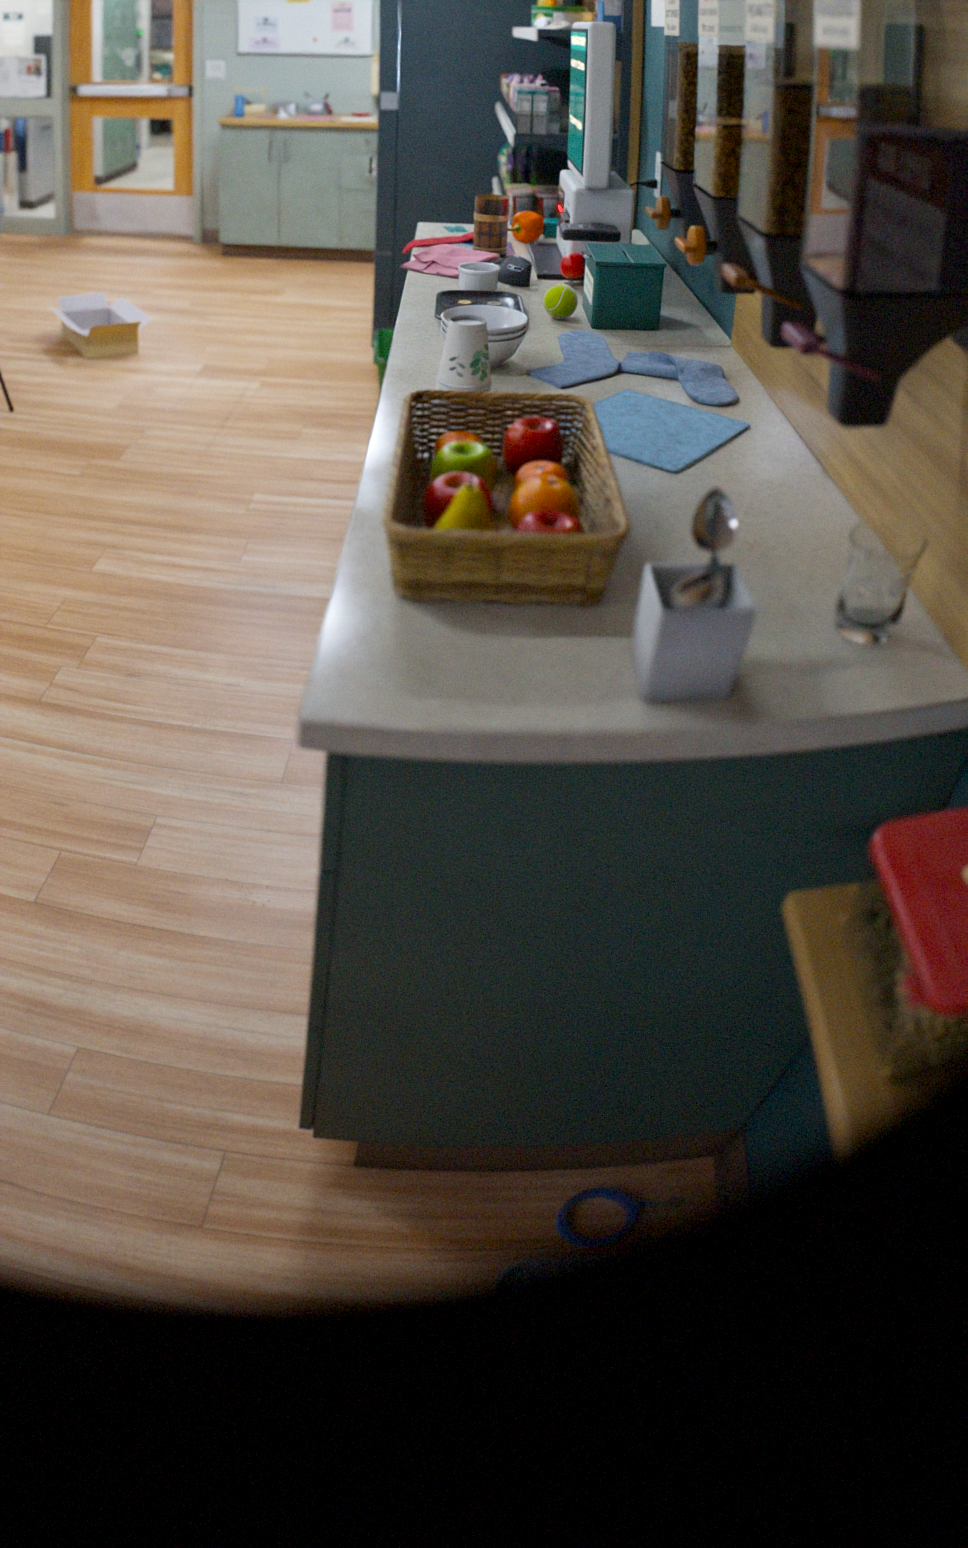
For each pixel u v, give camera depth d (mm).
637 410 1405
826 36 794
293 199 6340
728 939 718
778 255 980
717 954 722
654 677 733
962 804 634
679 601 694
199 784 1794
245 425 3765
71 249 6685
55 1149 880
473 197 4276
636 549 1010
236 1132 938
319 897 783
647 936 731
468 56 4198
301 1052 1103
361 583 972
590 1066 772
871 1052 399
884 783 669
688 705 726
